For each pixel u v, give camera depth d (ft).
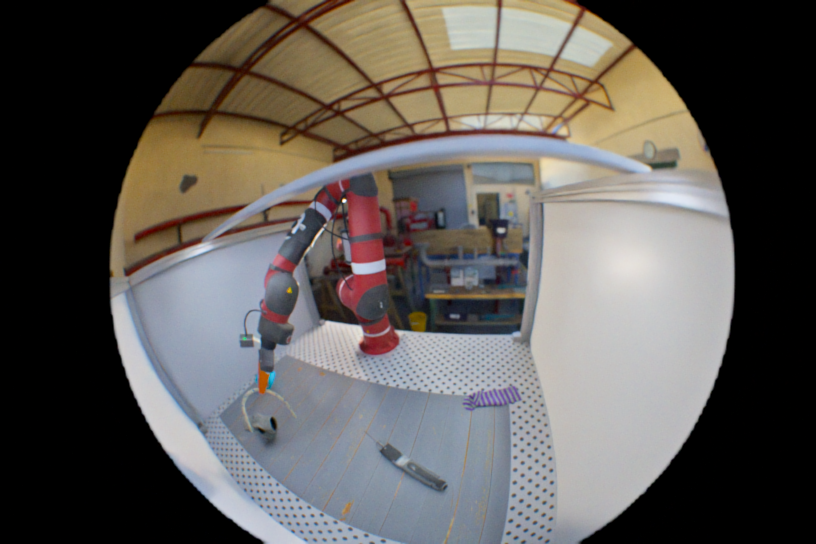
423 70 6.655
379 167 0.726
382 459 1.195
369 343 2.781
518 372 2.109
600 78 3.294
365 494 0.801
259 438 1.063
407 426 1.583
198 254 1.287
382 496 0.802
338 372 2.389
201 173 4.476
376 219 1.815
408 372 2.392
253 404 1.512
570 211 1.322
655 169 3.309
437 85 6.933
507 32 3.009
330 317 9.324
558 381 1.387
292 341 3.060
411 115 12.891
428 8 2.032
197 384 0.975
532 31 2.334
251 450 0.851
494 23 2.569
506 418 1.509
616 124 4.859
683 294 0.222
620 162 0.394
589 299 1.080
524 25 2.121
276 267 1.583
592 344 0.961
